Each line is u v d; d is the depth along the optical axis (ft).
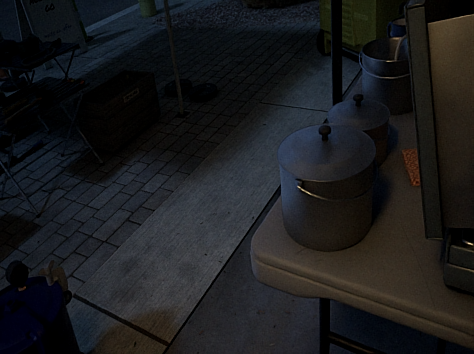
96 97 10.501
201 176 8.955
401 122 3.969
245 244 7.136
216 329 5.883
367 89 4.188
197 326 5.968
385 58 4.465
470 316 2.286
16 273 4.736
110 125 9.998
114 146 10.178
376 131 3.339
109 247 7.576
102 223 8.172
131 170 9.564
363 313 5.747
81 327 6.248
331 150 2.749
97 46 17.892
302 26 16.042
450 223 2.287
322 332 3.316
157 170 9.399
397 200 3.112
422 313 2.379
